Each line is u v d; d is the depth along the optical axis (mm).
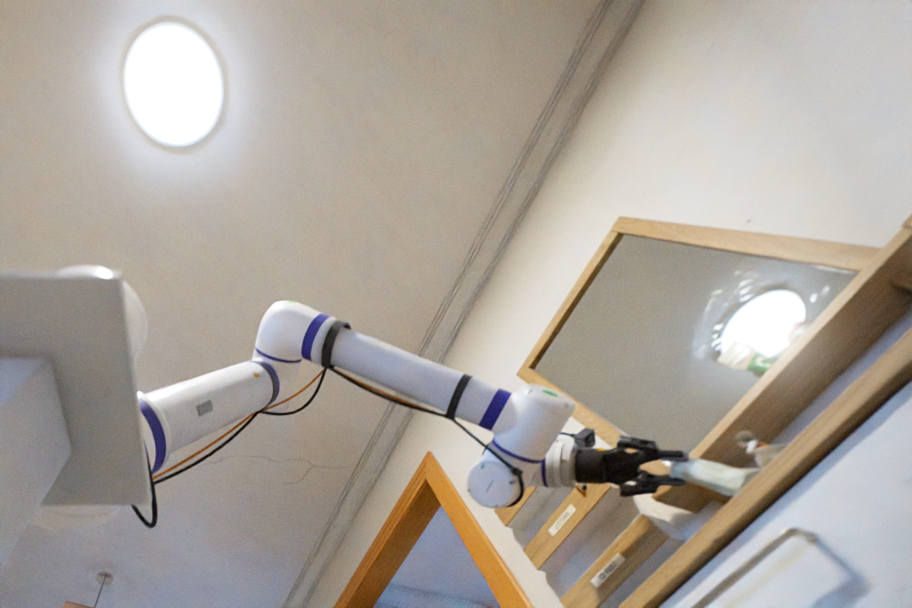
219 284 1992
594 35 1582
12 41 1572
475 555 1541
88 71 1618
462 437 1804
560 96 1670
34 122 1687
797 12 1032
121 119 1689
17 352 422
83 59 1601
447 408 963
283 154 1757
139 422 463
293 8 1547
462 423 1829
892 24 865
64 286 394
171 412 828
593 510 1121
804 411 838
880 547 451
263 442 2396
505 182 1822
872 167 837
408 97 1677
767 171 1004
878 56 872
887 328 765
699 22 1271
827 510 493
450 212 1872
